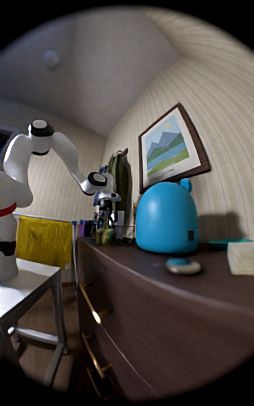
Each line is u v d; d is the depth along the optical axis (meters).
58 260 0.744
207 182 0.370
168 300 0.077
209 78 0.312
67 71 0.670
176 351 0.052
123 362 0.092
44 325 0.396
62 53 0.448
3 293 0.132
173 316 0.075
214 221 0.327
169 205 0.212
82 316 0.329
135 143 0.915
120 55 0.567
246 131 0.225
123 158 1.066
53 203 1.157
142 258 0.190
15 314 0.110
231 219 0.275
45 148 0.425
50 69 0.583
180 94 0.510
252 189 0.222
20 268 0.292
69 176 1.341
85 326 0.287
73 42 0.364
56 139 0.409
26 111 0.954
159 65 0.644
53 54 0.410
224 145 0.309
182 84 0.490
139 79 0.845
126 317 0.128
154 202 0.237
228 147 0.295
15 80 0.519
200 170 0.383
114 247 0.298
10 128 0.814
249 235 0.214
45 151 0.447
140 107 0.971
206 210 0.361
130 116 1.149
